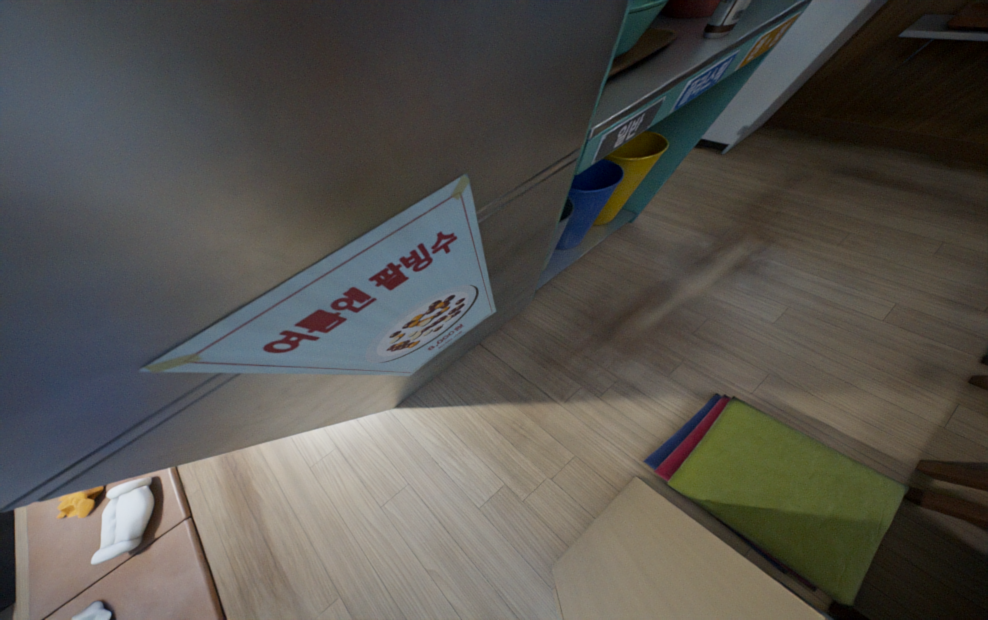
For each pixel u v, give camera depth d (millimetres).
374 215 237
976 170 1208
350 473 921
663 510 631
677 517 589
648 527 620
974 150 1203
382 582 765
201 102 122
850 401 833
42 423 191
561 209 562
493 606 710
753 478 668
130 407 230
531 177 361
